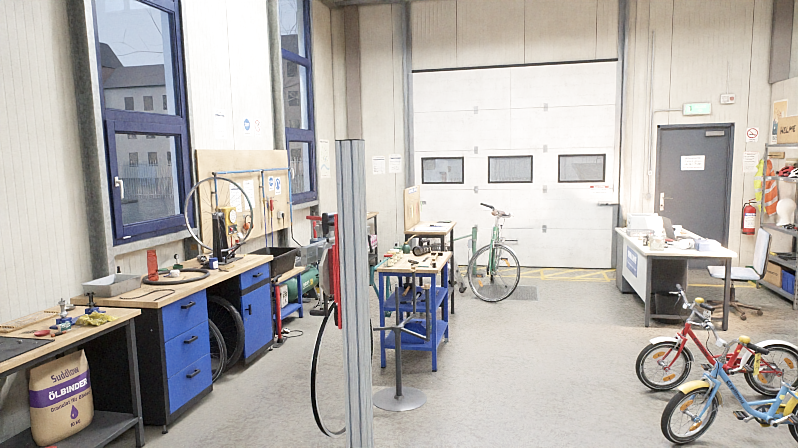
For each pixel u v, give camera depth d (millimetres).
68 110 3658
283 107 6608
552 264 8230
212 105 5350
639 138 7808
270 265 4887
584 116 7857
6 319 3229
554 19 7857
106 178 3809
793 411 3090
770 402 3112
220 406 3862
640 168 7856
